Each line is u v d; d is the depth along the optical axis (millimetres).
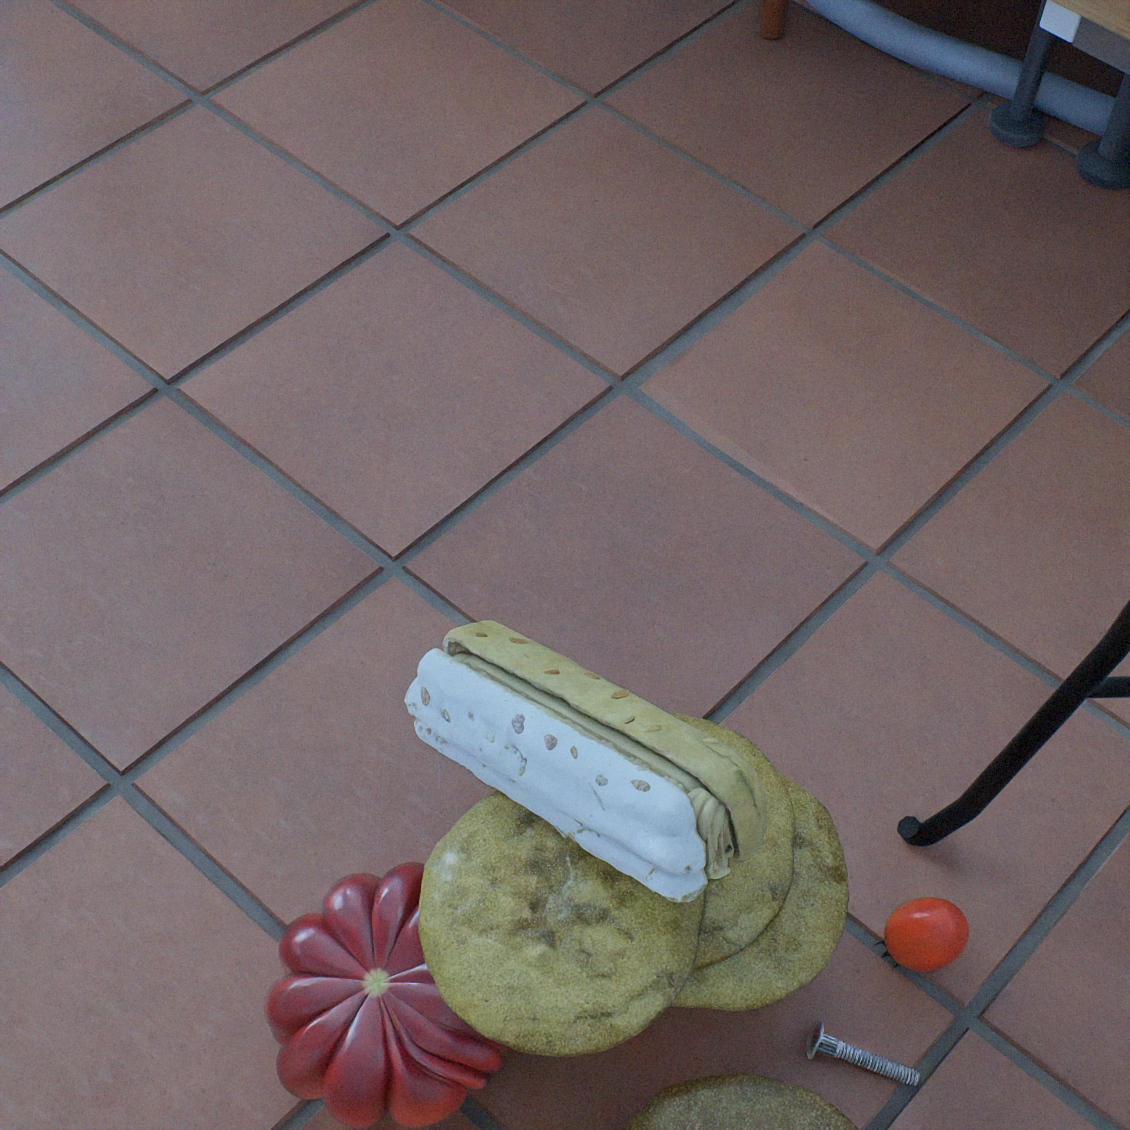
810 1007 684
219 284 909
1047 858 728
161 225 933
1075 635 797
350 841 719
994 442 868
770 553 818
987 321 916
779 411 872
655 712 591
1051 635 796
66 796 726
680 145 990
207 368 873
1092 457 862
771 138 997
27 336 881
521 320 905
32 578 791
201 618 782
